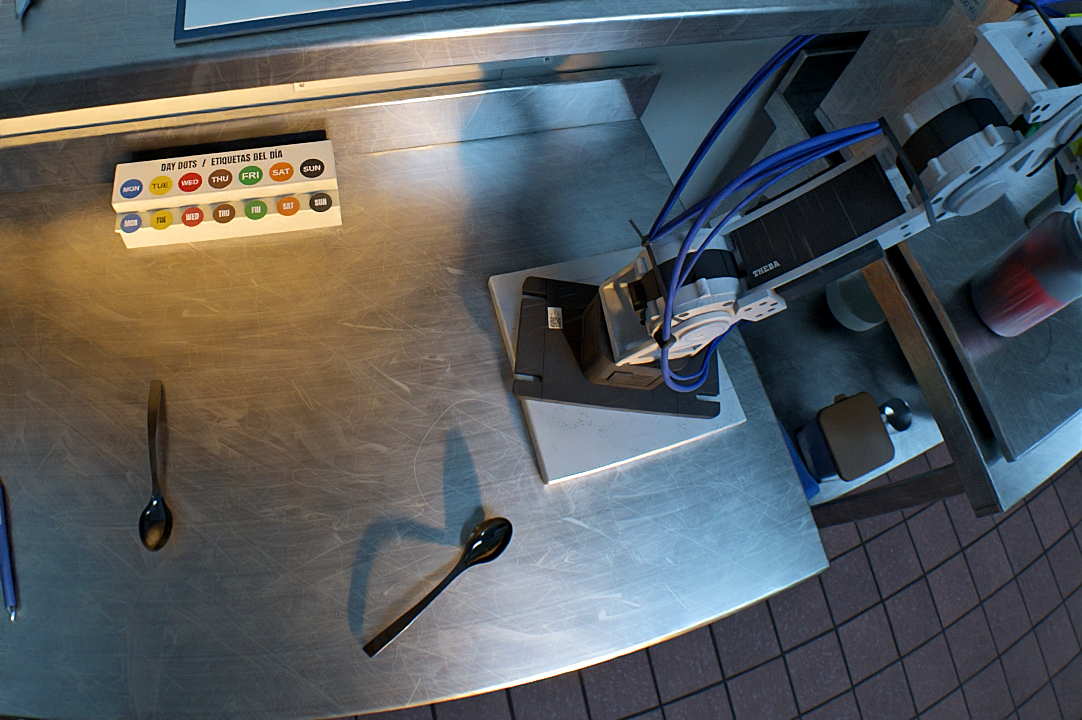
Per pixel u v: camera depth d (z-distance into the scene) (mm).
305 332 598
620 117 775
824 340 1236
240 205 648
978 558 981
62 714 348
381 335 598
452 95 689
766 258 408
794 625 975
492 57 289
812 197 397
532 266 649
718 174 1000
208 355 578
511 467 512
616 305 509
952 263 579
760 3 294
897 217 340
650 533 465
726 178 1018
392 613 429
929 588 966
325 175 651
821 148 370
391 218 687
